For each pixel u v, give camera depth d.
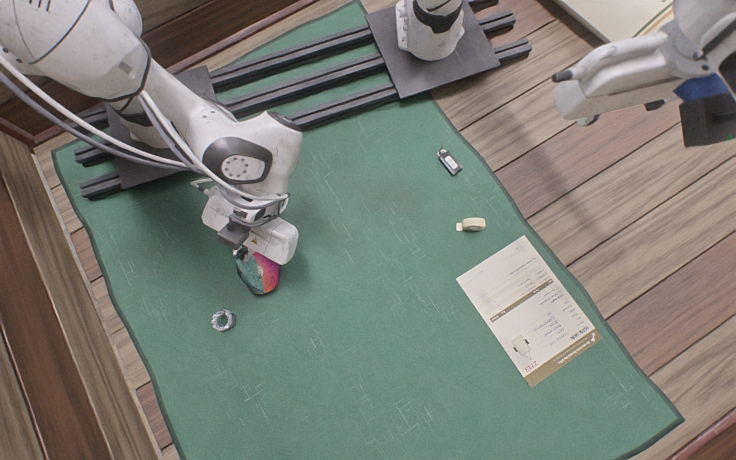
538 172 1.002
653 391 0.857
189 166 0.533
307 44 1.075
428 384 0.874
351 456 0.840
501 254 0.945
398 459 0.836
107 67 0.439
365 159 1.024
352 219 0.982
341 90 1.081
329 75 1.047
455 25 0.978
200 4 0.985
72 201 1.015
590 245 0.948
